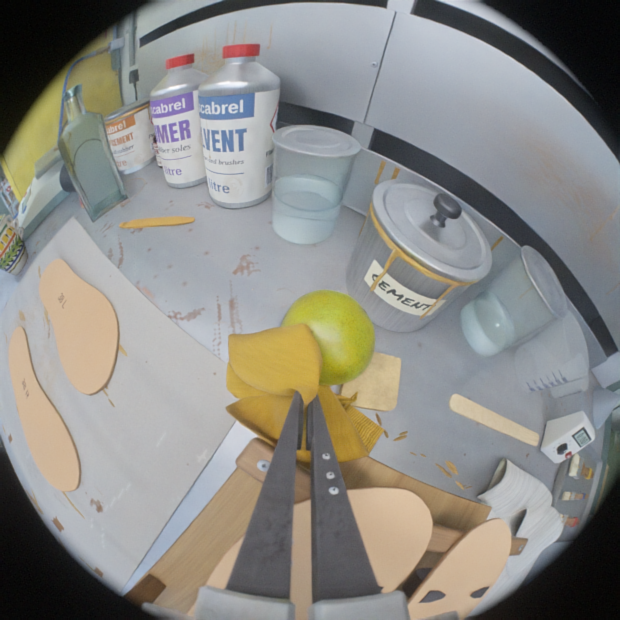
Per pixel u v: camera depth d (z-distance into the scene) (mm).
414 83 134
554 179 114
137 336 178
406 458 165
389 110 172
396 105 164
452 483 153
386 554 65
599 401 191
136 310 189
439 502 134
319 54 144
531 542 82
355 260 208
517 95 82
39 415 100
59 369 137
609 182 58
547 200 135
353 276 216
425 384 201
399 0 56
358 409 183
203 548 95
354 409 174
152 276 212
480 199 264
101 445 121
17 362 109
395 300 182
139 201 267
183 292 210
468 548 62
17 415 82
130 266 213
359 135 216
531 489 124
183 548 89
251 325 205
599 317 198
